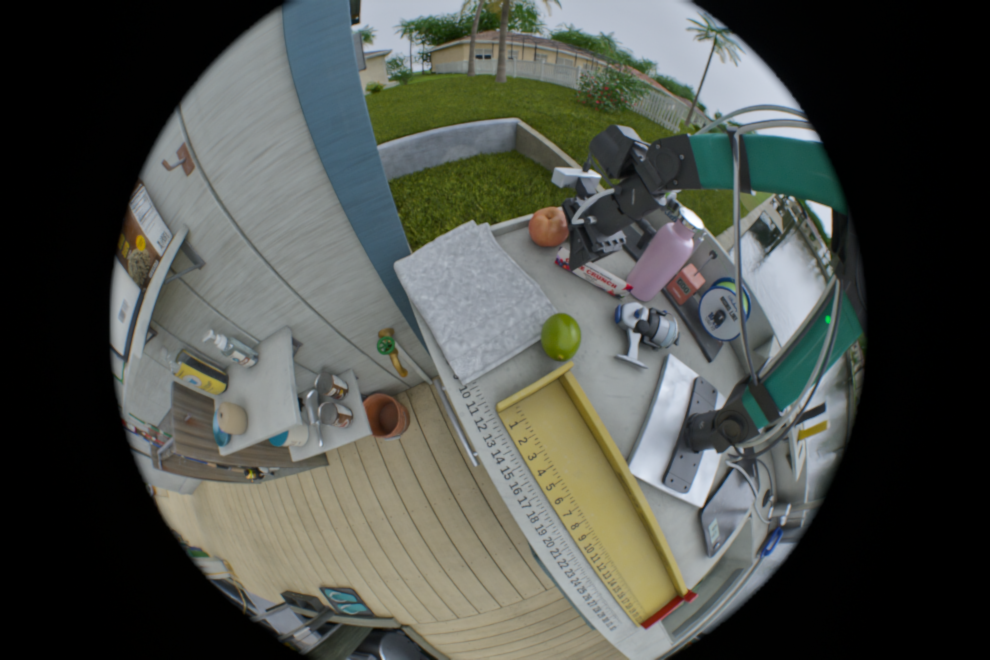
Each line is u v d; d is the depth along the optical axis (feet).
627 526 0.693
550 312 1.206
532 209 6.843
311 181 0.815
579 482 0.831
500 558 2.535
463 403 1.024
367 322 1.983
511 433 0.947
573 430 0.944
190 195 0.297
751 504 0.476
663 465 0.795
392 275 1.627
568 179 0.963
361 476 3.142
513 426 0.960
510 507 0.803
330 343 1.920
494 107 9.211
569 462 0.877
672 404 0.936
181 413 0.665
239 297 0.968
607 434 0.854
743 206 10.192
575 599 0.511
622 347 1.143
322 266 1.272
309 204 0.907
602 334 1.179
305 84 0.368
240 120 0.284
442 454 3.423
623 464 0.785
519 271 1.302
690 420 0.834
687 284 1.104
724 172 0.330
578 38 43.903
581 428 0.947
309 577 1.690
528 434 0.943
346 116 0.621
